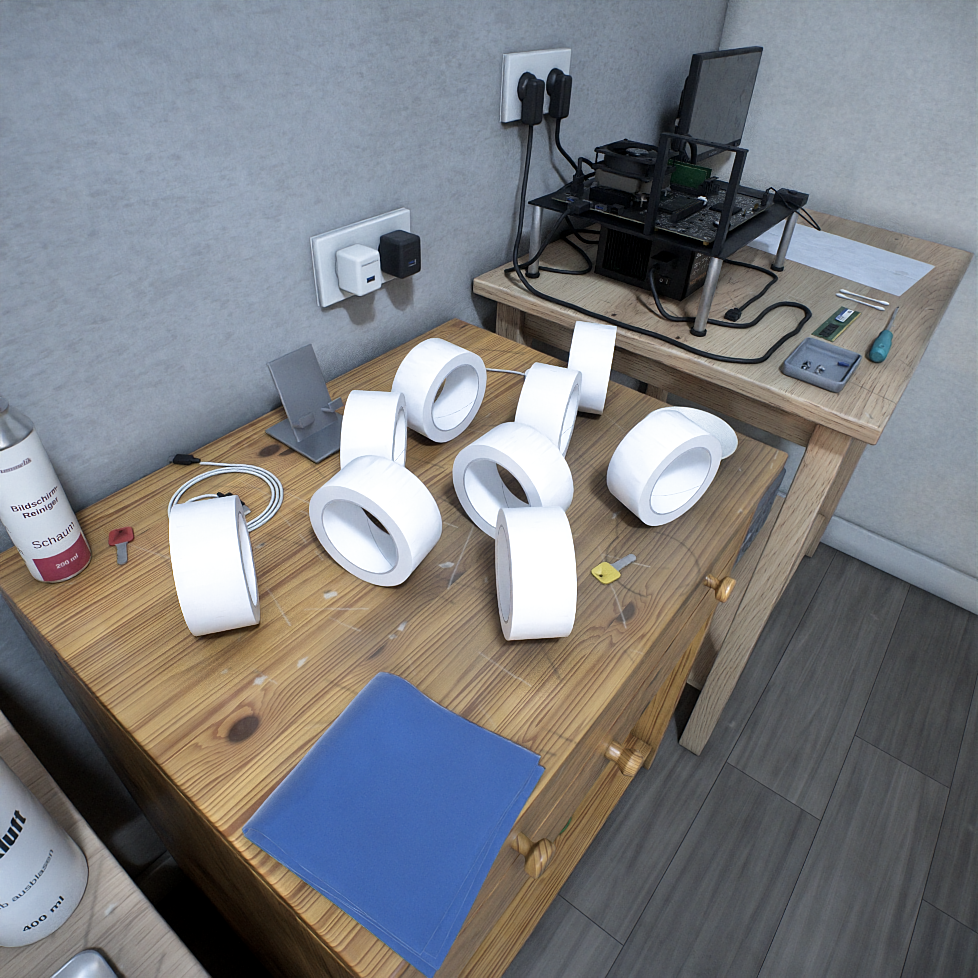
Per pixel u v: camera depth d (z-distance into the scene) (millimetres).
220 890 722
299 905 401
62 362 595
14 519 533
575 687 531
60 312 576
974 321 1322
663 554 651
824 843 1167
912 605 1615
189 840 637
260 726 492
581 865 1126
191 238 645
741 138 1387
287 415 738
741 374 829
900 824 1196
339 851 419
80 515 653
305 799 435
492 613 585
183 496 682
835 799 1231
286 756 475
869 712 1379
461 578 615
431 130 834
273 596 588
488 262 1050
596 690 530
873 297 1045
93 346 612
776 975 1006
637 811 1202
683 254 950
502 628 566
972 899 1096
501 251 1065
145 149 573
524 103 922
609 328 782
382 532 632
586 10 971
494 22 837
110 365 634
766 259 1145
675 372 928
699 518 694
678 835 1171
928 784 1258
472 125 888
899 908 1084
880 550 1679
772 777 1261
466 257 1001
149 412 689
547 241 918
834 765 1284
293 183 709
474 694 522
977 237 1251
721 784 1247
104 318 610
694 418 806
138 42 531
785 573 960
